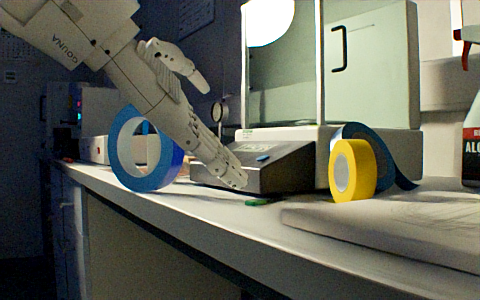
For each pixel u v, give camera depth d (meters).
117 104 1.657
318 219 0.275
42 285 2.504
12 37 2.750
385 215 0.280
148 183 0.510
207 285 1.270
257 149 0.547
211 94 1.633
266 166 0.457
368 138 0.504
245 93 0.659
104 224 1.093
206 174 0.570
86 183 0.835
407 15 0.594
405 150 0.585
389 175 0.484
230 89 1.498
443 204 0.322
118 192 0.588
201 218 0.344
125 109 0.527
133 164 0.550
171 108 0.321
